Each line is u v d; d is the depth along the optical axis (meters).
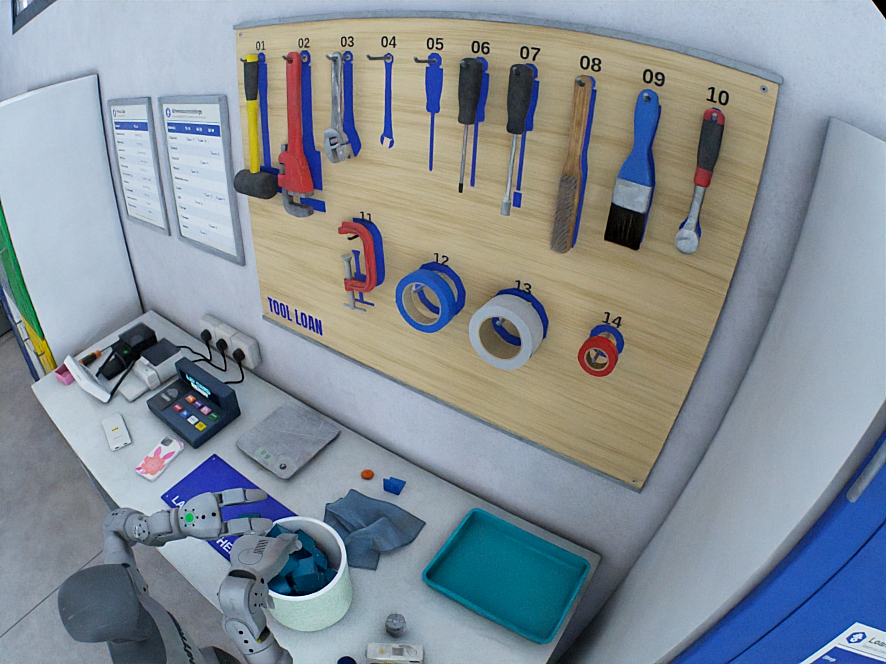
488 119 0.710
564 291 0.787
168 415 1.320
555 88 0.625
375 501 1.169
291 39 0.824
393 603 0.960
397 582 1.002
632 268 0.697
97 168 1.484
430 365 1.051
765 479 0.376
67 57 1.411
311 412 1.417
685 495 0.782
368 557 1.047
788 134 0.473
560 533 1.105
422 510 1.160
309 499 1.173
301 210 0.969
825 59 0.385
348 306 1.056
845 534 0.217
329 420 1.394
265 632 0.637
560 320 0.818
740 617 0.300
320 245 1.063
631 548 0.994
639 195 0.597
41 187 1.314
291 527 0.955
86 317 1.669
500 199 0.771
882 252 0.233
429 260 0.916
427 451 1.234
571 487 1.013
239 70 0.938
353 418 1.351
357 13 0.721
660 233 0.645
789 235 0.537
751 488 0.409
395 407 1.219
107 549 0.796
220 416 1.330
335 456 1.289
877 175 0.253
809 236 0.465
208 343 1.544
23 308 1.526
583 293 0.768
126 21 1.100
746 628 0.301
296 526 0.956
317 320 1.198
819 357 0.335
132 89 1.236
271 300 1.272
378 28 0.721
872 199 0.262
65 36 1.356
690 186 0.584
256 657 0.584
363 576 1.011
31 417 2.490
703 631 0.358
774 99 0.450
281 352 1.401
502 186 0.757
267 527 0.846
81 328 1.662
